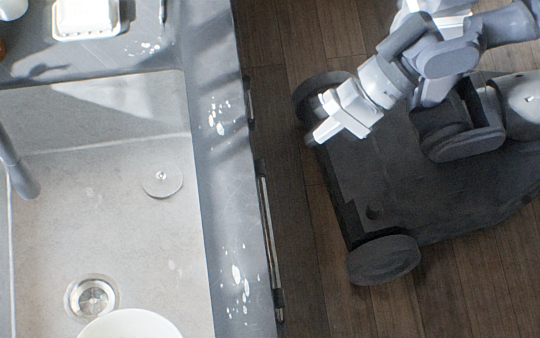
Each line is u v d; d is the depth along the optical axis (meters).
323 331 2.623
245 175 1.760
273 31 3.014
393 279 2.677
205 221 1.721
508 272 2.706
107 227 1.995
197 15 1.899
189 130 2.073
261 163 1.833
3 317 1.852
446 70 1.687
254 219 1.725
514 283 2.694
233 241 1.706
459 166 2.641
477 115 2.579
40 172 2.039
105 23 1.847
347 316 2.642
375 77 1.701
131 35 1.876
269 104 2.907
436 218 2.576
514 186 2.621
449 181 2.622
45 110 1.937
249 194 1.744
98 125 2.010
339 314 2.644
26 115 1.941
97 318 1.804
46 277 1.949
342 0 3.068
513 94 2.517
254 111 2.896
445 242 2.739
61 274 1.954
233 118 1.807
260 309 1.656
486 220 2.660
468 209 2.589
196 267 1.961
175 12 1.901
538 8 1.699
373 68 1.706
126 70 1.861
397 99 1.724
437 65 1.672
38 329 1.903
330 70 2.961
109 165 2.050
